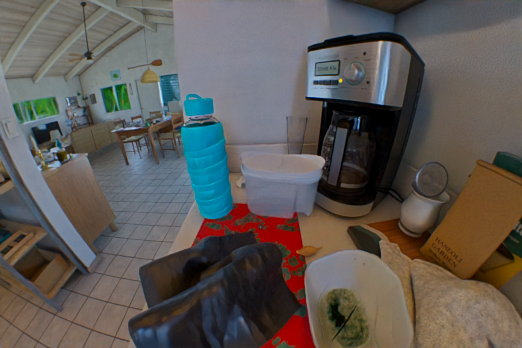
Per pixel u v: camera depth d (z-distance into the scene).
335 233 0.321
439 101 0.298
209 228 0.330
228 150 0.529
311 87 0.320
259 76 0.450
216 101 0.473
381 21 0.379
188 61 0.411
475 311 0.092
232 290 0.171
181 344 0.122
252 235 0.314
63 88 3.630
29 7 1.038
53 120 3.442
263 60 0.430
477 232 0.153
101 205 1.179
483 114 0.201
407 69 0.216
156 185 2.176
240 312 0.171
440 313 0.112
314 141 0.557
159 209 1.705
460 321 0.100
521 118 0.135
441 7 0.223
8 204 0.566
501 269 0.132
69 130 4.108
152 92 4.980
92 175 1.097
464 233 0.171
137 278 0.960
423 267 0.195
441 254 0.200
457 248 0.176
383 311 0.147
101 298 0.761
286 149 0.542
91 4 1.999
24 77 2.234
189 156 0.283
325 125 0.425
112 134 3.845
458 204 0.186
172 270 0.199
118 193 1.943
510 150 0.159
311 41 0.410
